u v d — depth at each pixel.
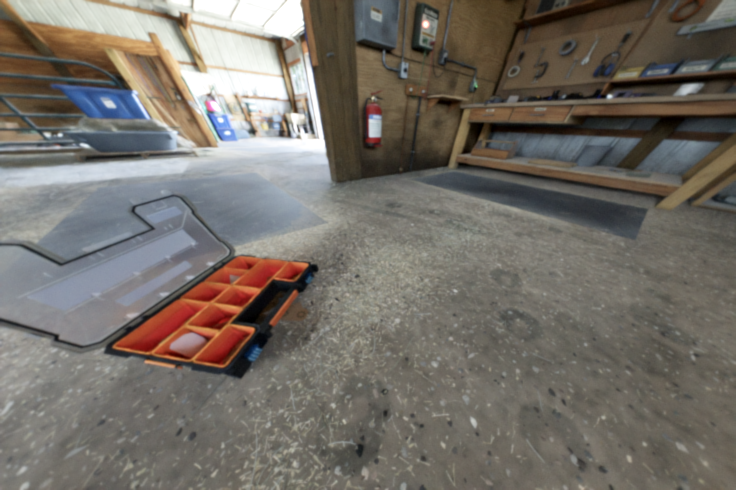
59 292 0.398
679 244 1.087
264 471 0.347
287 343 0.547
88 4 4.016
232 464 0.353
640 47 1.645
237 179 2.002
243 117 6.393
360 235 1.082
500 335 0.585
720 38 1.406
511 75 2.256
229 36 5.289
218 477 0.340
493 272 0.836
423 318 0.628
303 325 0.597
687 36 1.486
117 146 2.598
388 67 1.592
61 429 0.387
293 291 0.640
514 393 0.458
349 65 1.444
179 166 2.466
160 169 2.299
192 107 3.545
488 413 0.425
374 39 1.359
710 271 0.883
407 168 2.457
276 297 0.677
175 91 3.376
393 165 2.291
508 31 2.093
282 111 6.938
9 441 0.371
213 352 0.472
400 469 0.353
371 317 0.627
